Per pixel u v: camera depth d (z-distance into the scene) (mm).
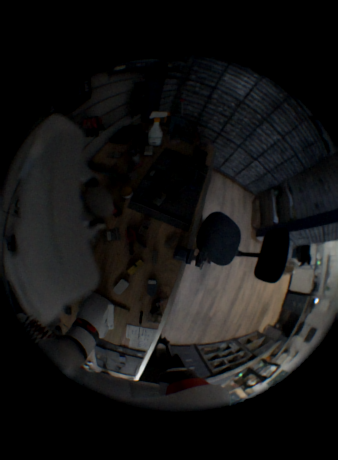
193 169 517
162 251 424
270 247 593
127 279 375
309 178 563
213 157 579
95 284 79
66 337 83
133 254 396
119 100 221
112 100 188
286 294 1772
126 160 443
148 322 360
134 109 343
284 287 1792
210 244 802
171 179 477
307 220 600
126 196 402
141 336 334
